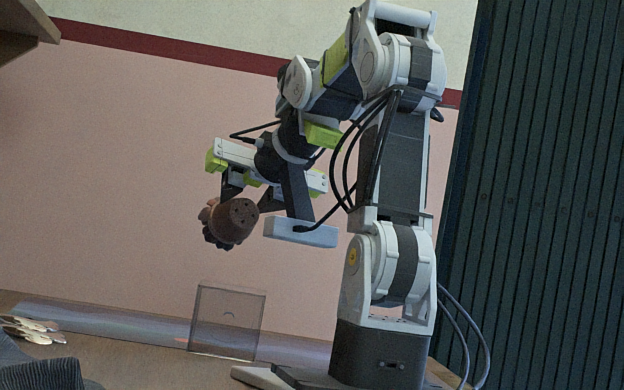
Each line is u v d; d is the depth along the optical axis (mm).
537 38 1912
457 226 1930
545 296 1920
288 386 1188
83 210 1820
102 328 1469
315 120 1505
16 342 1259
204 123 1835
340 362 1222
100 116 1820
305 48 1848
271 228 1468
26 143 1810
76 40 1815
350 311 1221
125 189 1825
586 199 1928
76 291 1821
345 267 1250
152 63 1826
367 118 1287
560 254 1921
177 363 1301
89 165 1820
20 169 1810
